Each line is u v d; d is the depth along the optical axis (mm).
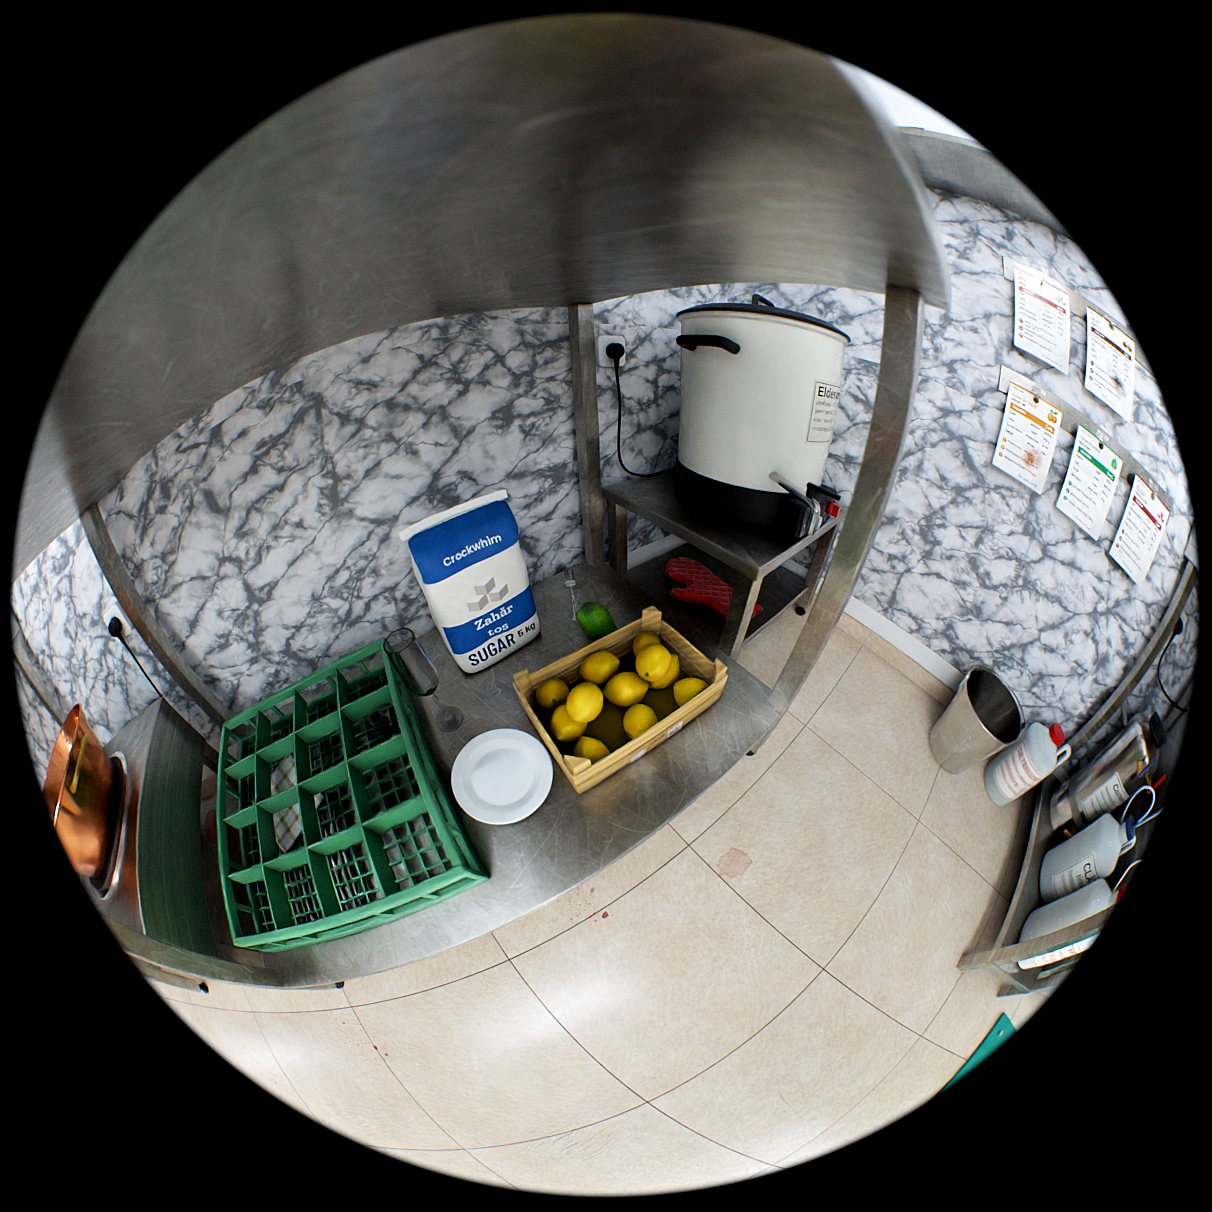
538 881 368
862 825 512
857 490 306
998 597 476
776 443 546
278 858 255
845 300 489
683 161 67
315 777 379
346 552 576
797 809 579
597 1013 293
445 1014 254
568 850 406
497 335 527
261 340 162
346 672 695
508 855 396
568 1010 297
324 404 405
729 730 546
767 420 523
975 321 245
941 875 342
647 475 908
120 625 186
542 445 733
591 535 869
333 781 407
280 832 327
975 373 324
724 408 551
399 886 329
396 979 291
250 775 405
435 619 584
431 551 489
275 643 536
